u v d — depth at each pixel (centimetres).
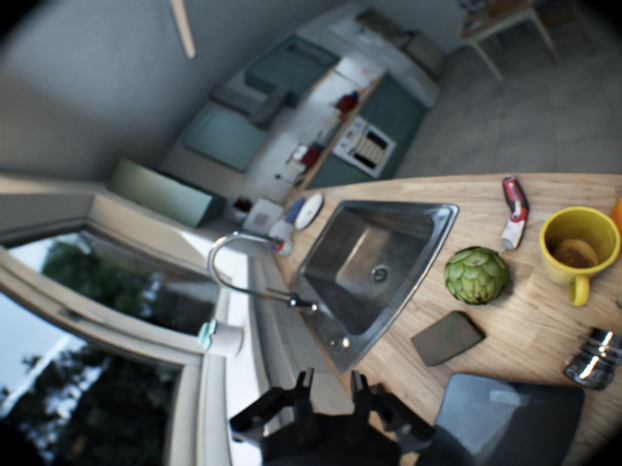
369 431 6.3
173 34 50.2
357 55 155.0
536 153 73.2
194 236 91.4
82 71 26.4
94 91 40.7
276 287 75.5
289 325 49.7
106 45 25.5
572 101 44.3
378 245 71.4
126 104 67.9
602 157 33.6
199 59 90.8
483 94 124.7
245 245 122.4
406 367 23.5
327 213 85.8
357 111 163.4
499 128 103.2
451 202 34.0
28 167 28.6
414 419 6.8
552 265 10.5
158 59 59.9
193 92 123.7
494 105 110.6
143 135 105.8
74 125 43.1
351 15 174.6
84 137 54.1
